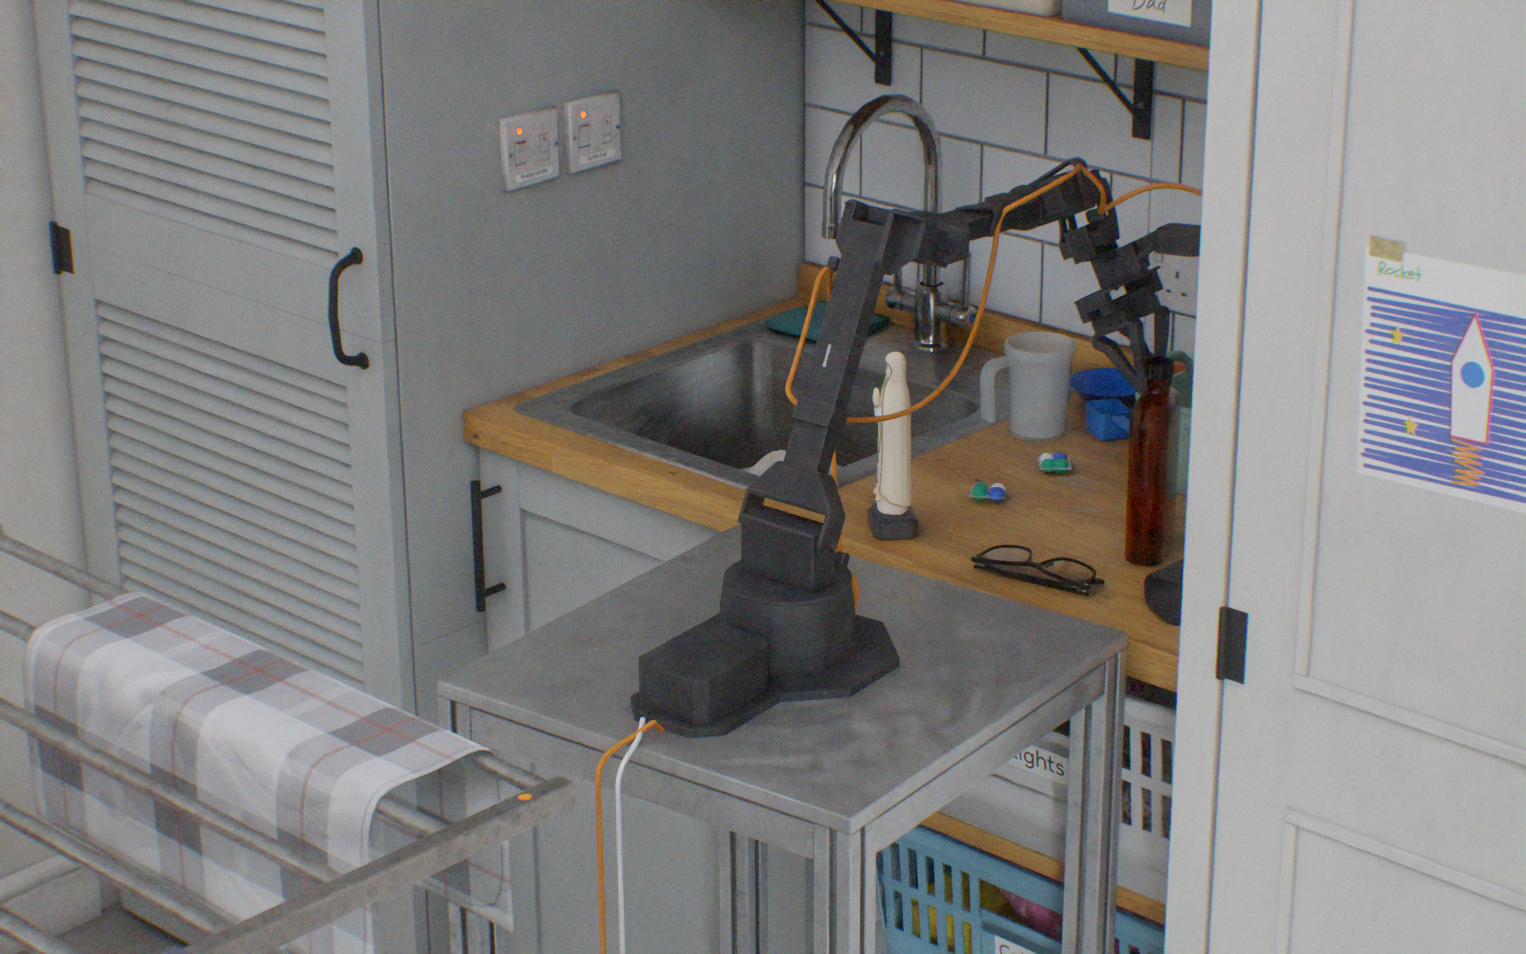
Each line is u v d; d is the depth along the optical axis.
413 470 3.525
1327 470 2.555
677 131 3.716
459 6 3.396
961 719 2.724
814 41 3.834
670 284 3.777
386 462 3.497
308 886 1.824
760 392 3.812
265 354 3.606
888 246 2.788
